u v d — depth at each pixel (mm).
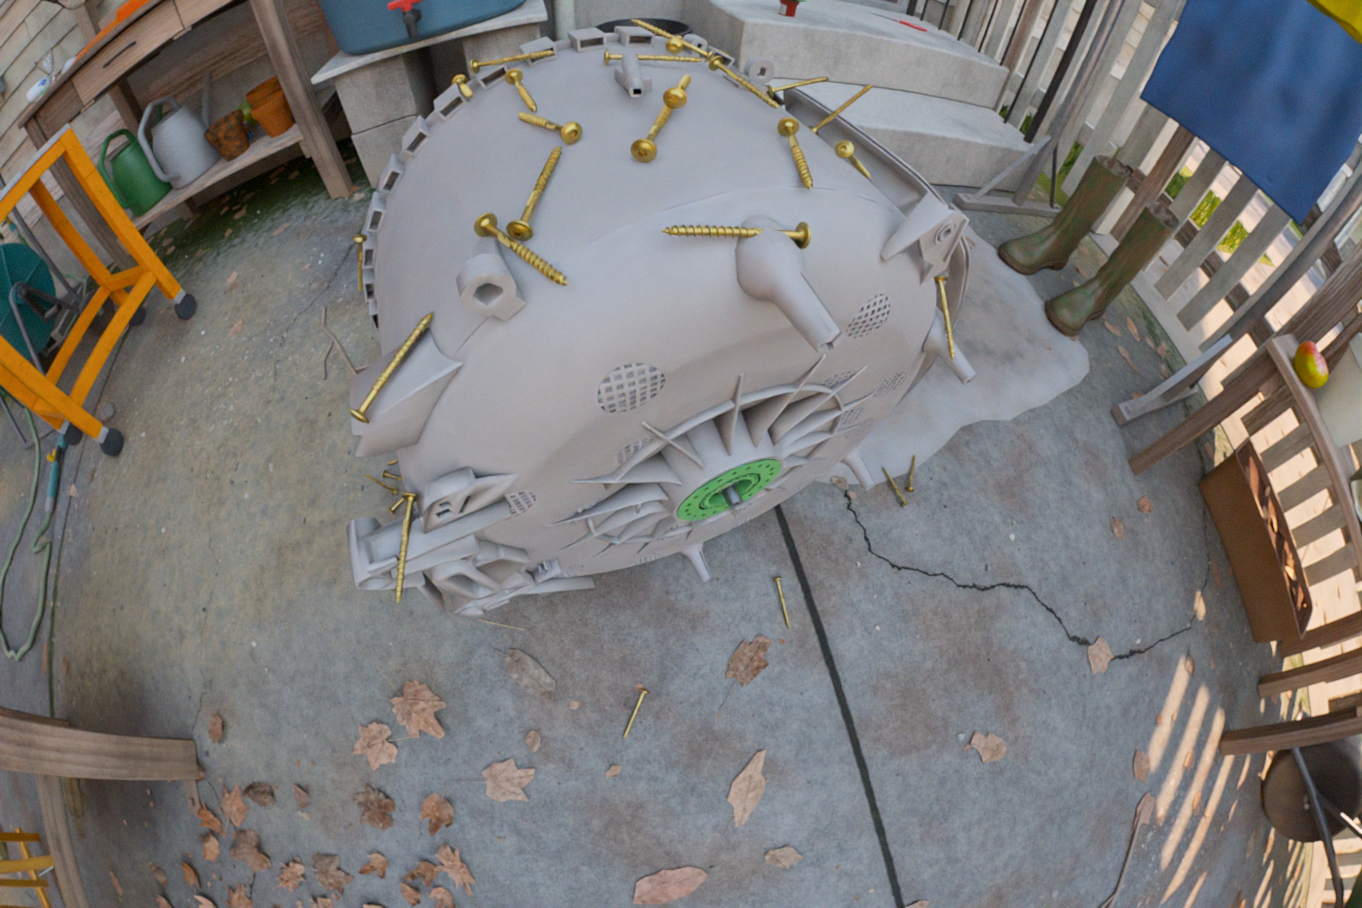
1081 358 882
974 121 1099
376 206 337
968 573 652
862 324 281
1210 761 446
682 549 570
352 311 854
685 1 1186
